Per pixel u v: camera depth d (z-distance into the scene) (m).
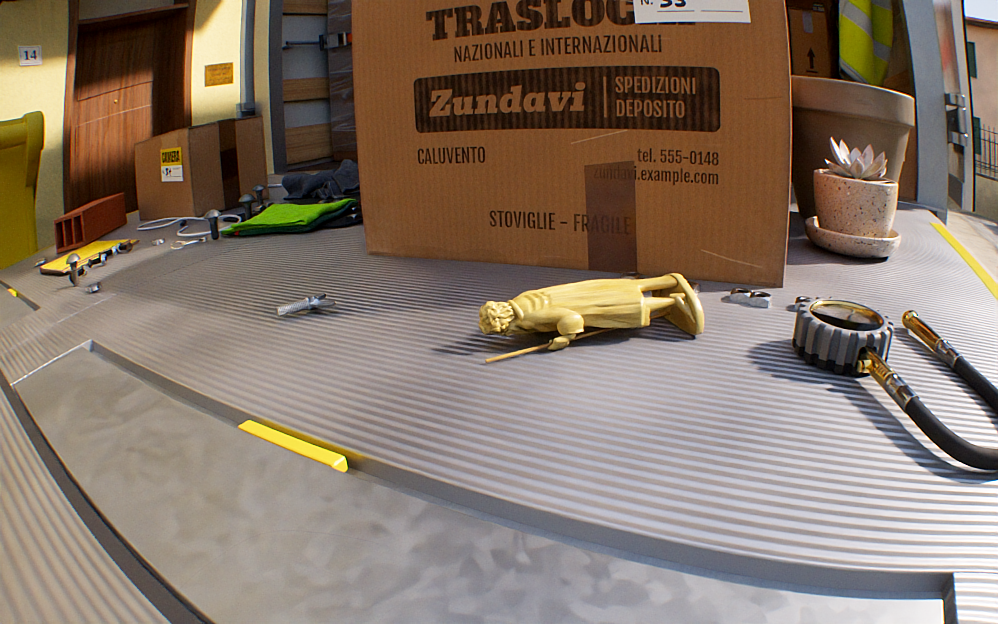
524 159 0.571
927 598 0.166
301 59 2.028
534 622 0.183
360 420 0.317
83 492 0.235
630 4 0.478
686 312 0.407
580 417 0.314
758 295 0.476
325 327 0.458
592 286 0.426
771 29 0.437
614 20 0.489
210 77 3.518
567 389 0.346
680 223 0.530
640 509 0.238
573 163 0.552
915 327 0.381
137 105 3.195
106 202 1.091
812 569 0.193
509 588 0.200
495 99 0.562
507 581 0.203
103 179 3.071
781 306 0.466
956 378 0.317
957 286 0.509
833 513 0.219
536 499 0.249
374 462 0.284
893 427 0.275
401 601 0.193
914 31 0.941
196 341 0.438
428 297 0.520
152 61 3.187
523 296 0.417
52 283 0.704
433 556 0.217
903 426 0.275
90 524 0.205
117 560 0.187
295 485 0.260
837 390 0.323
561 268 0.593
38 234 2.418
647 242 0.549
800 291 0.502
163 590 0.178
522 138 0.565
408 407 0.331
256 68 1.857
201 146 1.075
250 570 0.202
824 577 0.192
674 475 0.259
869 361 0.317
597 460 0.275
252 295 0.552
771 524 0.219
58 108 2.326
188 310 0.517
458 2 0.539
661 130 0.508
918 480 0.227
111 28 2.683
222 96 3.672
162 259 0.754
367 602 0.192
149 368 0.388
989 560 0.158
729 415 0.307
